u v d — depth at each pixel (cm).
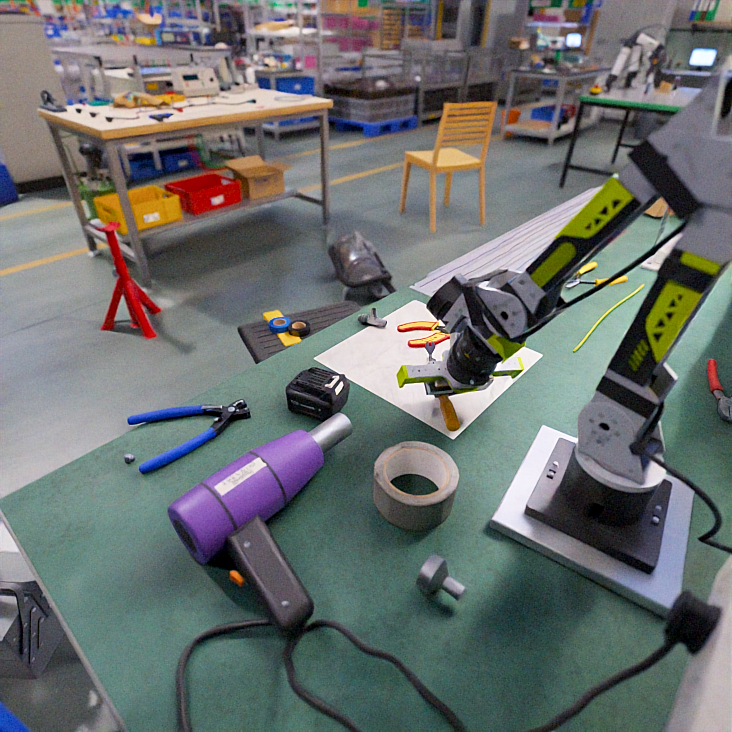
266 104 293.1
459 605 50.5
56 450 174.5
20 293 269.8
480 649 47.0
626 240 135.6
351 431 65.8
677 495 60.6
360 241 257.9
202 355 224.4
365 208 399.8
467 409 75.6
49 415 189.4
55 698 111.8
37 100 393.1
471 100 781.7
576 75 574.5
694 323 98.8
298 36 573.3
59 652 119.8
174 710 42.4
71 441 178.2
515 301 52.3
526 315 52.3
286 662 43.6
